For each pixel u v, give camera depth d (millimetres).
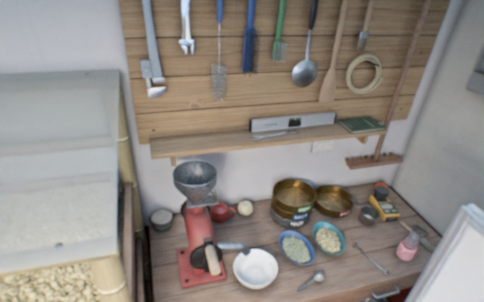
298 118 1385
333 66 1248
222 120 1286
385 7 1209
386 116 1456
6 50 966
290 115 1365
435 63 1455
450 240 576
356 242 1414
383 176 1800
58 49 1003
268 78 1240
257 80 1231
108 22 1000
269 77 1238
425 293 666
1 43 952
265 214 1535
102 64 1064
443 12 1292
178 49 1085
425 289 663
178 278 1216
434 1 1253
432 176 1571
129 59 1059
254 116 1317
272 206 1480
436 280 641
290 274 1257
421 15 1206
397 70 1390
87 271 899
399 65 1378
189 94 1186
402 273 1285
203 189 1035
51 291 831
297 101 1335
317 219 1523
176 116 1221
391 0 1200
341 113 1436
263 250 1351
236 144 1232
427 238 1457
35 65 1009
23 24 941
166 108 1191
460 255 581
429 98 1535
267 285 1177
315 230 1431
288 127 1365
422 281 658
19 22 936
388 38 1288
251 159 1466
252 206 1514
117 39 1035
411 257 1326
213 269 854
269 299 1162
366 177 1763
